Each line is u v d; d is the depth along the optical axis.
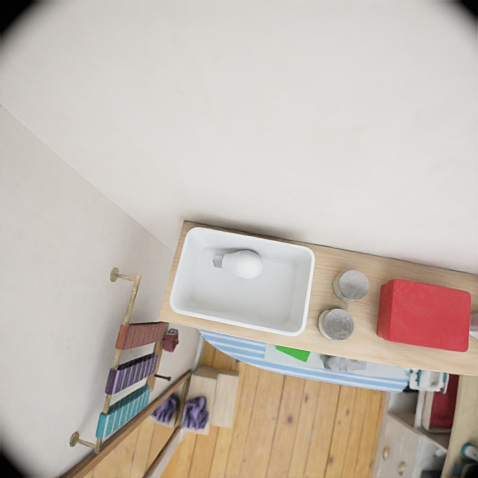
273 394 2.116
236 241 0.535
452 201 0.316
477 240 0.406
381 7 0.135
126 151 0.359
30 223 0.377
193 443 2.031
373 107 0.210
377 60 0.169
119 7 0.162
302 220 0.480
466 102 0.180
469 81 0.163
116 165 0.407
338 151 0.275
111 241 0.615
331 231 0.506
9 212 0.337
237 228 0.603
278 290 0.573
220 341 1.387
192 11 0.160
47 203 0.404
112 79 0.231
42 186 0.387
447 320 0.493
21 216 0.358
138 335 0.671
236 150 0.310
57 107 0.283
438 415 1.607
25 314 0.392
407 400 2.000
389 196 0.340
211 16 0.162
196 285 0.578
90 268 0.552
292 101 0.223
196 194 0.459
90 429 0.633
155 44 0.189
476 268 0.540
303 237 0.573
